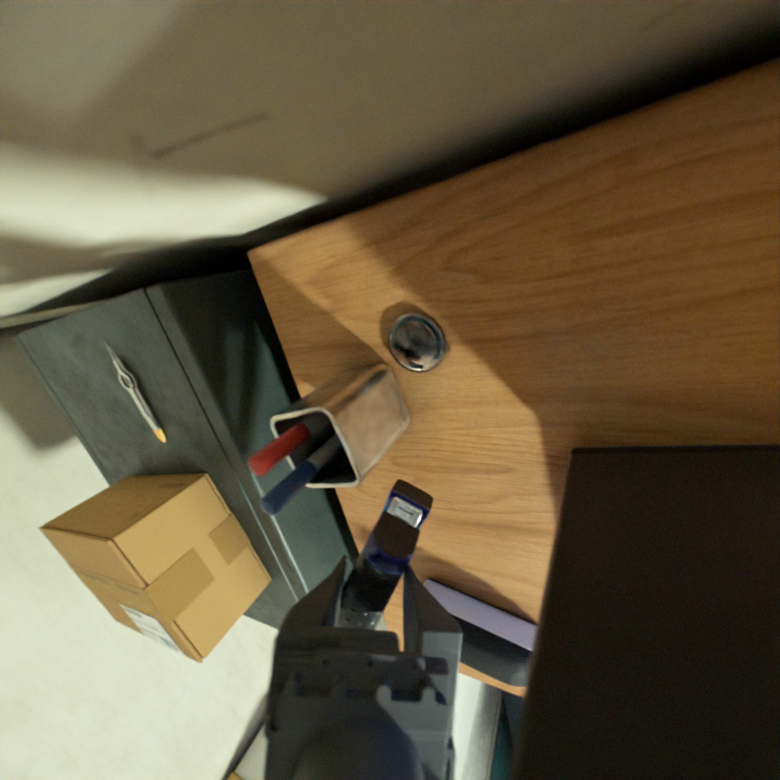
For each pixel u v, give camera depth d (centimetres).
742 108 15.9
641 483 18.1
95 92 9.1
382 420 27.6
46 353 46.9
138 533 34.6
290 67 10.1
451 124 17.9
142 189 16.2
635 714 7.0
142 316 33.4
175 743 85.8
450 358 27.8
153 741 81.6
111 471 55.7
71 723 69.1
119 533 33.4
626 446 24.8
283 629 16.2
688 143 17.1
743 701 6.9
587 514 15.6
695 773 5.9
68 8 6.6
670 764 6.1
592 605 10.1
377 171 23.1
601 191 19.4
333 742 13.5
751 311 18.8
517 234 22.0
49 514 67.6
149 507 37.1
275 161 16.9
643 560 11.8
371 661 15.1
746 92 15.7
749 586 9.9
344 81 11.5
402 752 13.6
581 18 11.3
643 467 20.3
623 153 18.3
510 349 25.4
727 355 20.1
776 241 17.3
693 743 6.4
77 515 43.4
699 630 8.7
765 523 12.9
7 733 61.6
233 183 18.4
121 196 16.4
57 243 21.1
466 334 26.3
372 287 28.1
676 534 13.0
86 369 43.7
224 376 35.1
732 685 7.3
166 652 84.9
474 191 22.0
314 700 14.4
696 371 21.0
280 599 48.3
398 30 9.6
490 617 36.9
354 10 8.5
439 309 26.4
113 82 8.9
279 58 9.6
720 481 16.9
